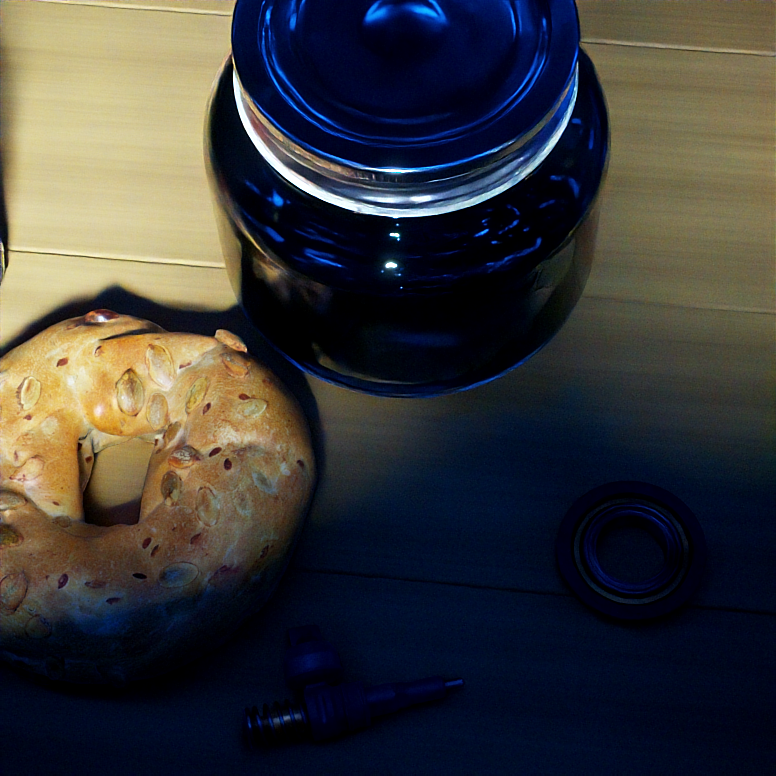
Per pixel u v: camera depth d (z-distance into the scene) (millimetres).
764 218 456
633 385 436
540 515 421
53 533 394
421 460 428
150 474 408
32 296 450
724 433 429
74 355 414
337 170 359
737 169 463
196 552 387
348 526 420
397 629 409
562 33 369
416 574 415
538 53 369
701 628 408
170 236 457
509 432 431
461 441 430
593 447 428
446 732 398
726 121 469
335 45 370
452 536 419
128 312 447
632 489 416
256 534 389
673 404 433
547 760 395
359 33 371
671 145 466
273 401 406
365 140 359
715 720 398
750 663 404
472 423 432
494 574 415
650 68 477
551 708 400
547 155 375
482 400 434
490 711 400
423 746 397
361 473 426
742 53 480
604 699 401
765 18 484
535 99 362
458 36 371
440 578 414
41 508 400
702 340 441
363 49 369
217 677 405
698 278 448
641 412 432
